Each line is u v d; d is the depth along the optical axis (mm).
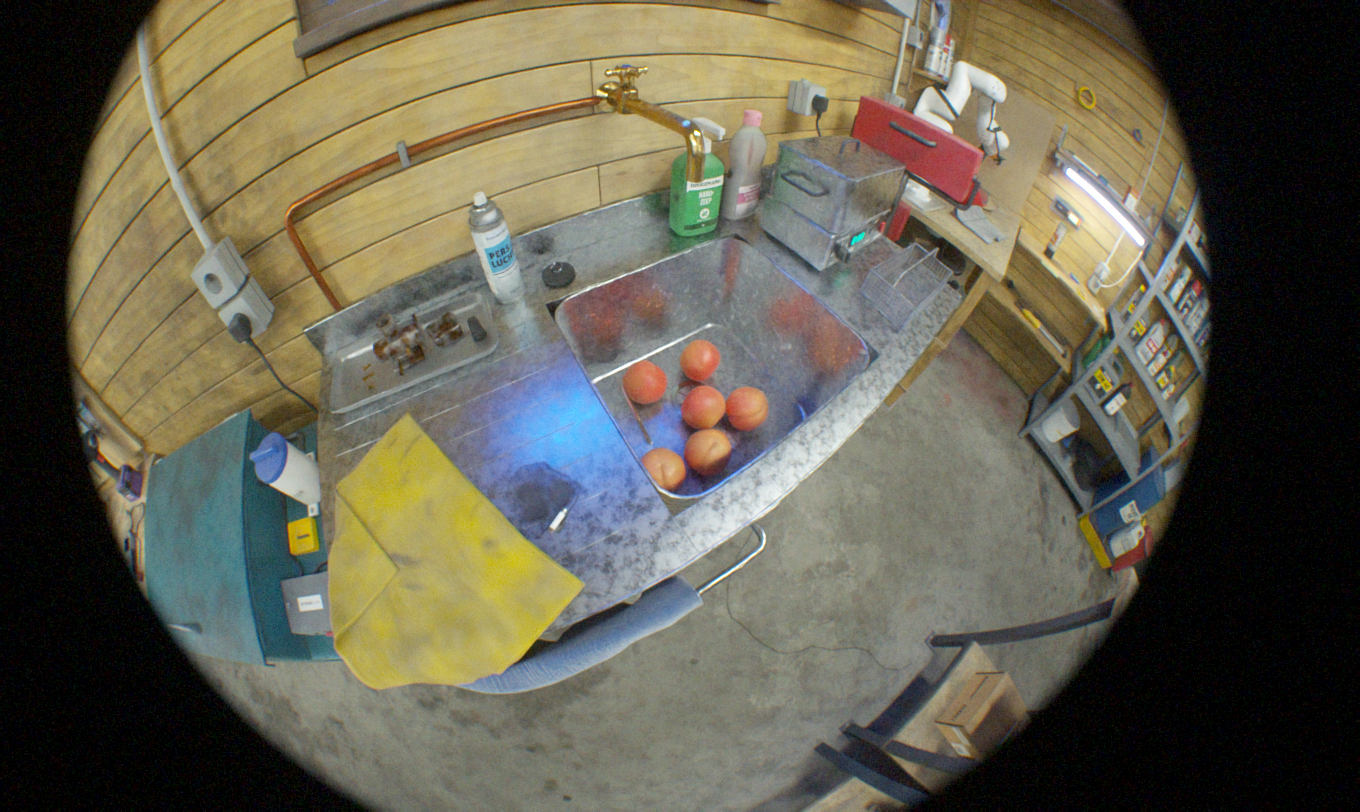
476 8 316
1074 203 711
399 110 354
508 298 547
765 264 639
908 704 370
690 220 645
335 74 265
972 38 848
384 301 492
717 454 536
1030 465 915
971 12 754
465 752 350
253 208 280
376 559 256
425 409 413
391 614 214
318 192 332
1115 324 501
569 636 309
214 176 206
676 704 588
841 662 610
